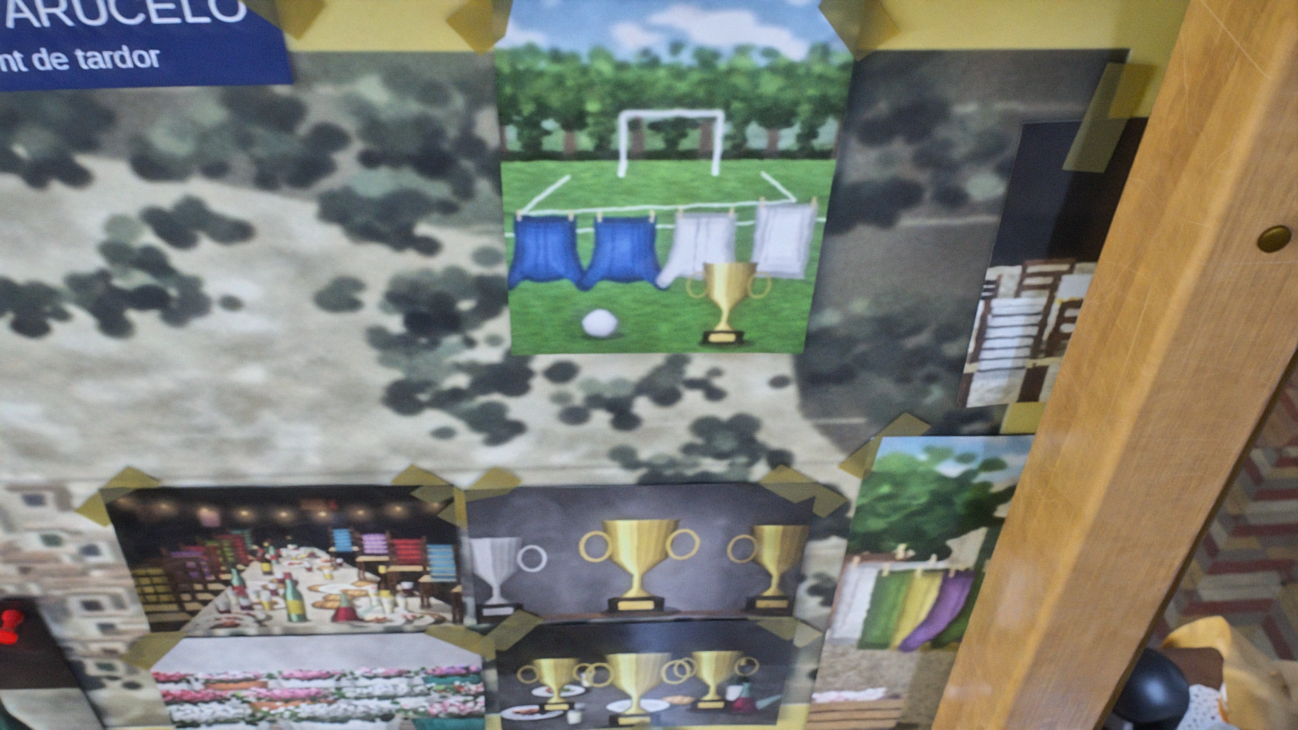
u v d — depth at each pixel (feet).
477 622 1.833
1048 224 1.371
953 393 1.557
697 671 1.967
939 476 1.663
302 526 1.665
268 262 1.352
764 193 1.316
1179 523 1.339
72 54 1.163
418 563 1.734
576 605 1.824
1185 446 1.249
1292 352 1.166
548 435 1.570
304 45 1.173
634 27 1.170
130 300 1.379
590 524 1.694
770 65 1.208
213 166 1.262
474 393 1.510
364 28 1.164
